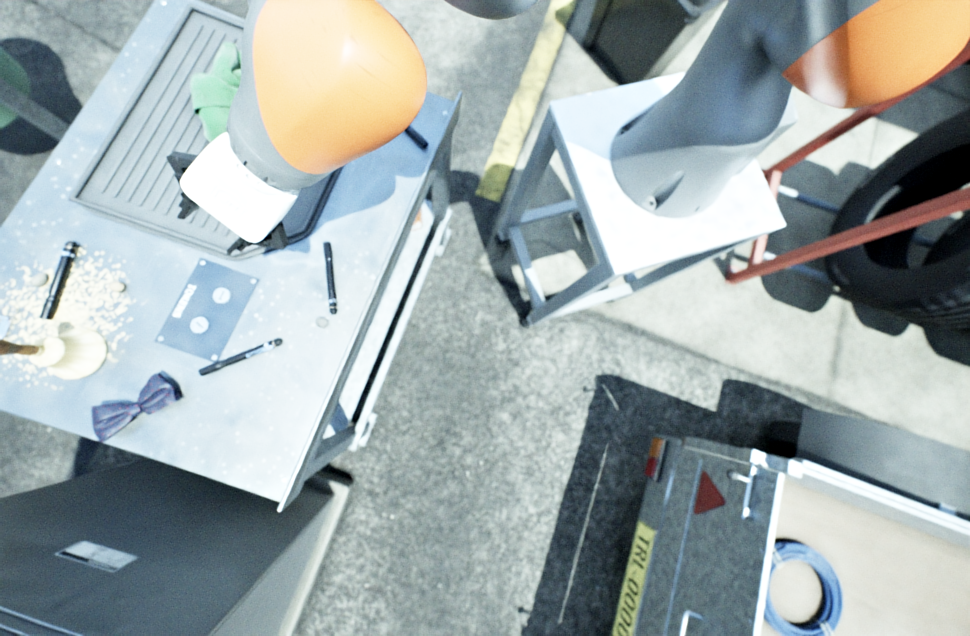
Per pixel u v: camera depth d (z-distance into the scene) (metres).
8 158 1.453
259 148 0.363
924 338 1.671
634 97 0.830
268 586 0.817
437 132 0.798
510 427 1.446
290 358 0.691
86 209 0.700
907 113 1.879
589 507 1.420
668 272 1.146
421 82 0.330
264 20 0.294
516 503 1.399
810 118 1.825
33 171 1.453
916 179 1.500
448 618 1.314
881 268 1.346
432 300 1.505
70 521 0.706
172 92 0.755
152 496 0.870
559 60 1.757
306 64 0.287
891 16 0.363
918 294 1.199
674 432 1.500
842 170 1.789
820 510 1.186
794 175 1.761
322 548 1.228
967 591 1.184
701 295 1.612
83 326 0.668
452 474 1.397
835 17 0.376
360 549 1.326
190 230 0.710
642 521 1.237
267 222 0.467
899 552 1.186
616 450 1.467
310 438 0.637
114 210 0.704
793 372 1.589
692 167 0.670
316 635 1.270
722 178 0.695
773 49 0.481
